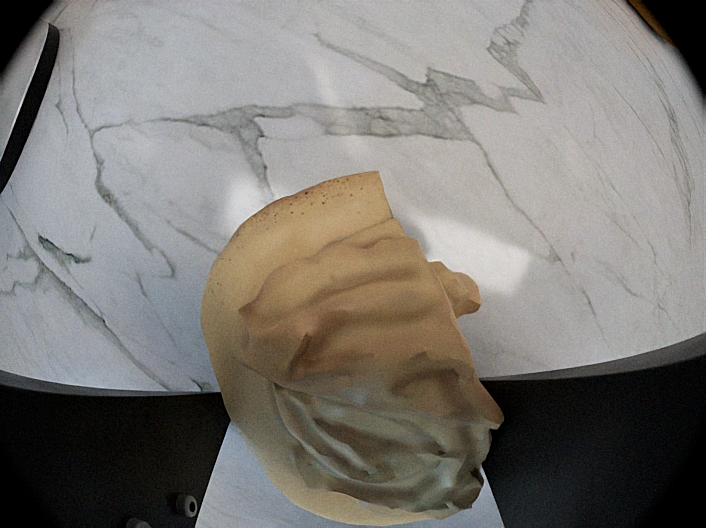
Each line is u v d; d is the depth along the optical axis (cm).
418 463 6.5
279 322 6.1
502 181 10.8
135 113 10.0
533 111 10.5
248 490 12.2
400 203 10.8
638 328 11.9
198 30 9.7
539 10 9.8
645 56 9.9
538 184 10.8
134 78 9.8
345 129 10.4
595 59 10.1
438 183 10.7
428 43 10.1
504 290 11.3
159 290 10.9
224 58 9.9
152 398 5.3
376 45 10.0
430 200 10.8
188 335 11.1
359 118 10.4
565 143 10.6
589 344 11.8
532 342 11.6
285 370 6.0
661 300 11.8
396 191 10.7
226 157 10.4
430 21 9.9
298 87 10.2
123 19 9.2
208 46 9.8
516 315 11.4
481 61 10.2
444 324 5.9
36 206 10.2
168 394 6.2
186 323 11.1
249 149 10.4
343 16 9.8
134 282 10.8
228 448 11.8
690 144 10.7
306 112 10.3
